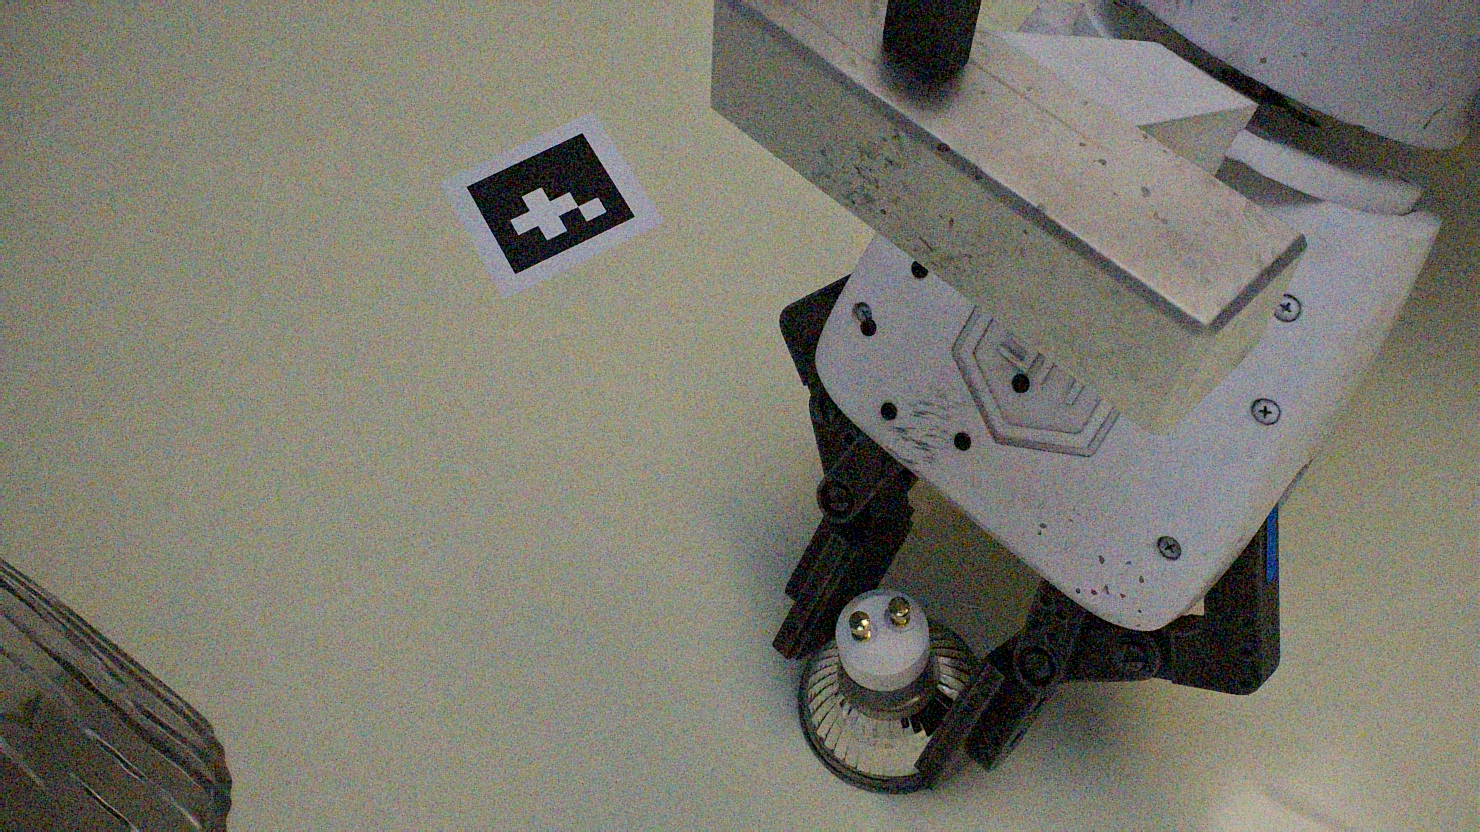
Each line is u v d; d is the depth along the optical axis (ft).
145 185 1.820
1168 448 1.042
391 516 1.547
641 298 1.653
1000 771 1.340
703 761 1.375
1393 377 1.497
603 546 1.500
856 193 0.789
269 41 1.924
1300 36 0.917
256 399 1.641
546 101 1.820
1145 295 0.685
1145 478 1.054
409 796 1.392
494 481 1.554
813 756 1.366
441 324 1.666
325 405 1.627
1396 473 1.444
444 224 1.739
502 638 1.462
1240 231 0.705
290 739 1.434
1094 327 0.718
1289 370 0.994
